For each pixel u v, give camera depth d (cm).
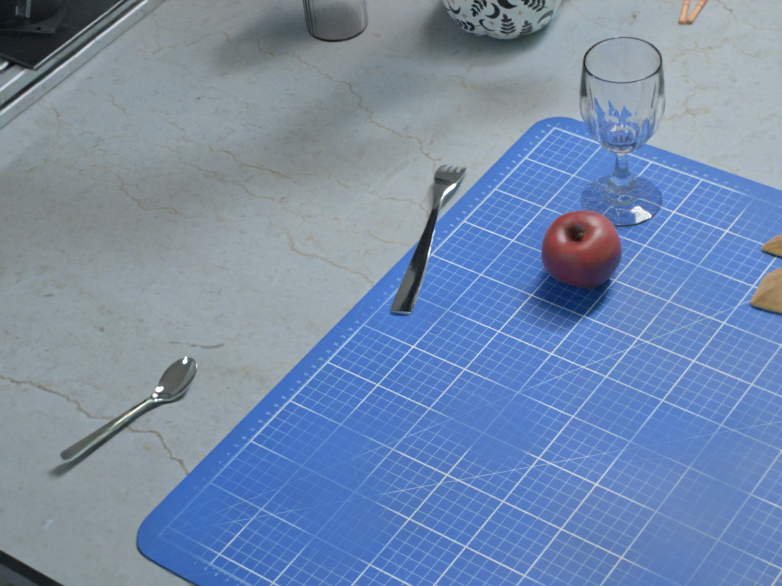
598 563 126.5
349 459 135.4
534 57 170.3
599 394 138.1
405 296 147.3
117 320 148.9
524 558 127.3
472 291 147.5
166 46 176.5
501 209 154.6
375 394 140.0
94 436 137.9
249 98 169.4
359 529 130.4
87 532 132.7
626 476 131.9
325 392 140.6
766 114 161.2
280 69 172.3
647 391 137.9
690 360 139.8
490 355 142.0
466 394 139.2
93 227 157.7
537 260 149.5
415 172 159.5
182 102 169.8
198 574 128.7
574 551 127.4
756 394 136.7
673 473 131.8
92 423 140.6
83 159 164.7
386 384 140.7
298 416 139.0
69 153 165.5
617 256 143.4
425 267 149.6
